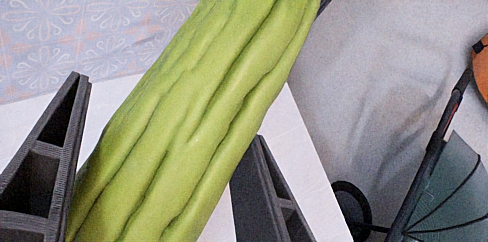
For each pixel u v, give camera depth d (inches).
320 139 70.31
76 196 2.75
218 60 2.77
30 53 10.97
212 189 2.97
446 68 47.84
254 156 3.50
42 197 2.33
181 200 2.77
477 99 45.20
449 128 49.25
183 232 2.87
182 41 2.94
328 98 66.49
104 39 12.88
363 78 59.62
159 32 14.59
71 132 2.33
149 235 2.70
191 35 2.94
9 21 9.37
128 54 14.66
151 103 2.79
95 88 14.93
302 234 3.11
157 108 2.72
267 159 3.60
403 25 51.91
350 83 61.91
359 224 59.94
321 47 65.22
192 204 2.89
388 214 61.26
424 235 36.96
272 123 20.92
